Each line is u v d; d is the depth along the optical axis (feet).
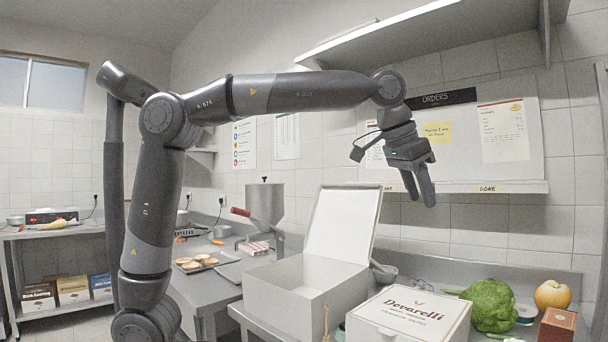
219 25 6.857
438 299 1.737
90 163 7.760
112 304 7.224
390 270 3.090
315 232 3.054
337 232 2.861
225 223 6.260
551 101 2.035
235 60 6.123
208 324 2.514
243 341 2.480
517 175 2.255
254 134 5.470
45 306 5.224
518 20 1.977
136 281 1.317
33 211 5.908
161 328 1.348
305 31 4.434
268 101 1.401
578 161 1.882
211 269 3.537
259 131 5.369
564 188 1.974
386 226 3.402
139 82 1.787
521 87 2.191
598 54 1.686
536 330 1.569
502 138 2.354
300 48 4.525
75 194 7.369
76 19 6.554
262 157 5.295
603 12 1.596
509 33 2.226
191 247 4.704
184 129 1.386
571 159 1.927
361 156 1.544
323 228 3.006
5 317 4.480
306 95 1.385
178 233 5.352
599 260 1.717
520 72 2.225
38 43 6.329
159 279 1.406
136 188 1.362
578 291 1.780
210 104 1.375
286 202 4.792
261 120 5.323
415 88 3.090
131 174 8.832
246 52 5.780
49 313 5.111
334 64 3.359
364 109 3.565
